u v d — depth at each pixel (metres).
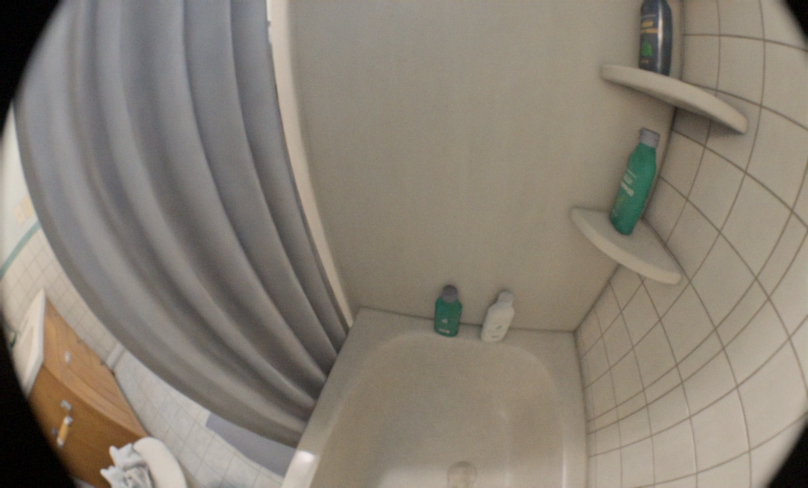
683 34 0.177
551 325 0.707
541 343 0.688
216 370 0.252
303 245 0.503
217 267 0.331
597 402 0.439
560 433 0.449
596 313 0.589
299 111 0.476
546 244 0.539
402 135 0.465
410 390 0.837
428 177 0.508
